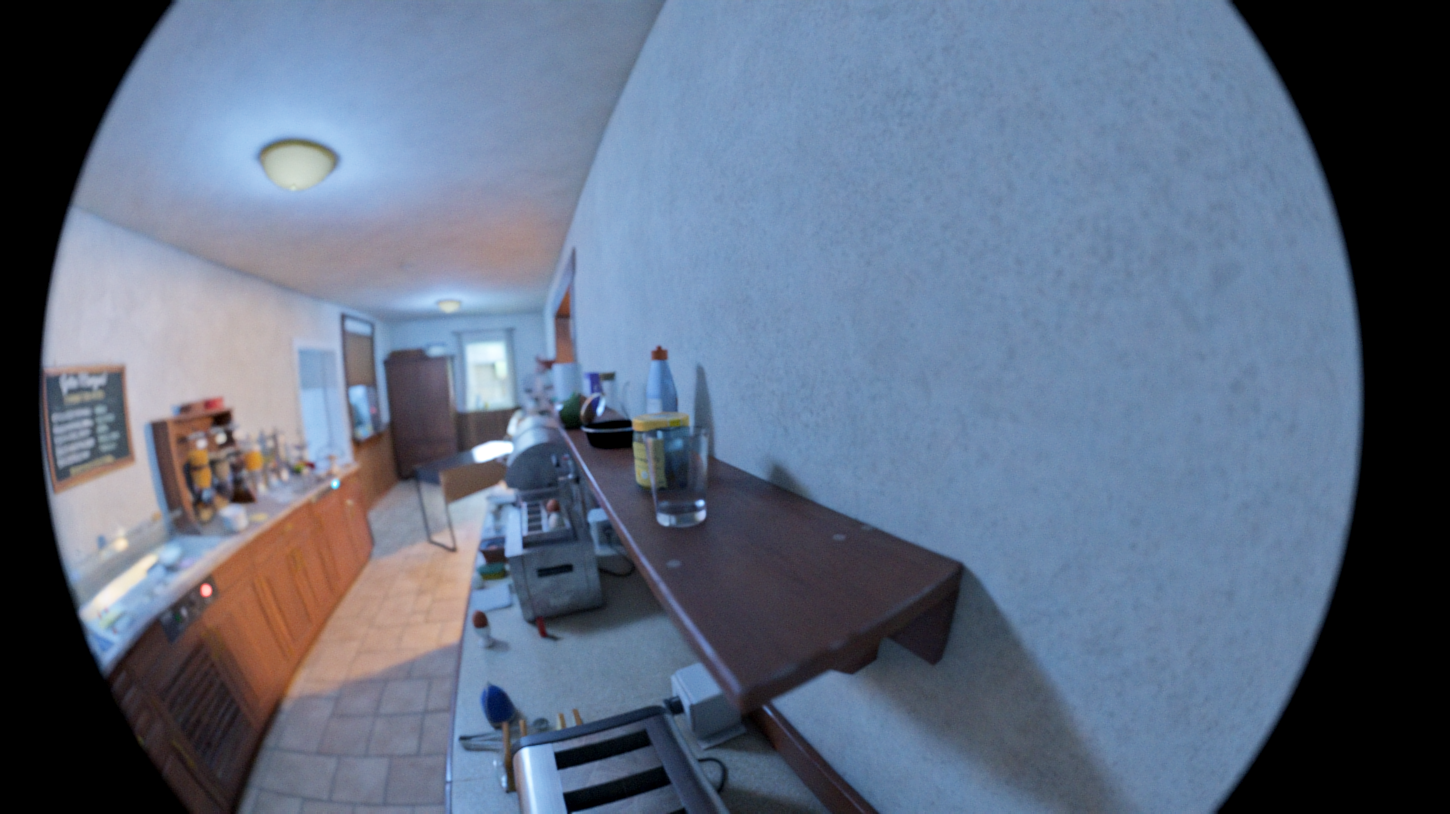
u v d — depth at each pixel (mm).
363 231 1759
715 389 672
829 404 420
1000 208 219
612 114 1219
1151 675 113
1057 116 159
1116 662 141
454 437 5365
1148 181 118
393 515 3722
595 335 1700
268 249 1491
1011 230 215
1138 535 146
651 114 846
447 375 5258
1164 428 134
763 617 243
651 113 846
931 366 298
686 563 325
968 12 181
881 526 360
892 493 346
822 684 448
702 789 326
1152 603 128
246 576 1027
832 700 428
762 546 349
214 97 362
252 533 1152
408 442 5046
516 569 903
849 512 402
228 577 890
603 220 1408
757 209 501
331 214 1425
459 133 1142
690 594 277
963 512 275
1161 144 102
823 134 367
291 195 1099
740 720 599
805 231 422
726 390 636
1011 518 235
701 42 575
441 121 1036
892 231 314
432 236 2131
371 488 3967
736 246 562
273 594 1209
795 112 398
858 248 355
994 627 240
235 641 785
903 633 311
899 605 235
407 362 4959
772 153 452
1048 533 207
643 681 733
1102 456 173
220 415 1381
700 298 692
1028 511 223
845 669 335
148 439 740
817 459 446
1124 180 133
